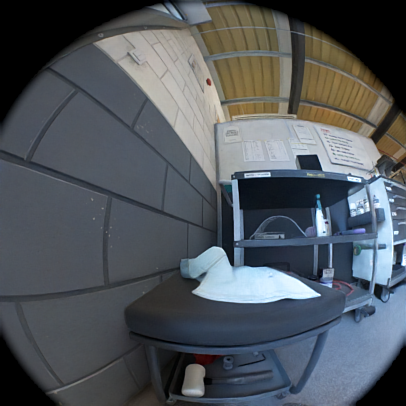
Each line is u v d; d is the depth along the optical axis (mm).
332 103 1253
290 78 1204
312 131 928
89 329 138
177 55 352
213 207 1087
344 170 787
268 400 120
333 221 832
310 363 105
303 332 119
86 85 77
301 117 2319
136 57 130
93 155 174
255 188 640
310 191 584
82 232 170
